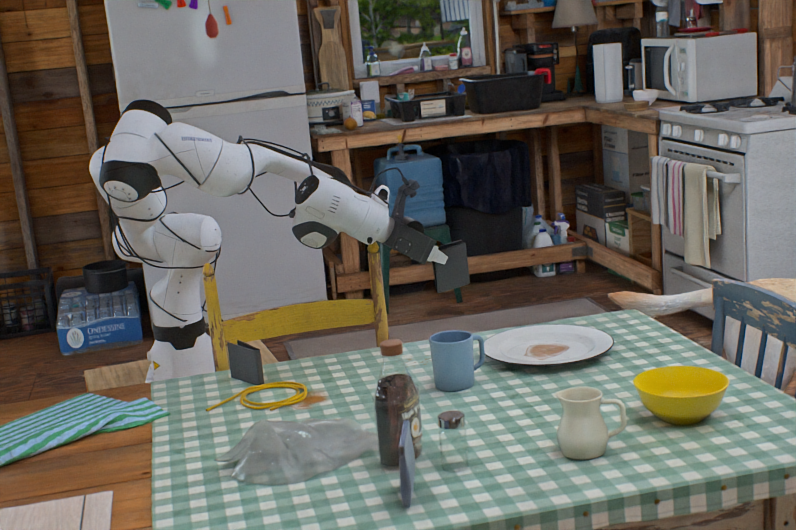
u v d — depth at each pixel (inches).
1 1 226.69
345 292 222.65
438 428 73.44
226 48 200.23
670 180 182.91
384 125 219.41
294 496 65.02
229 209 206.40
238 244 208.15
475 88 221.03
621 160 232.79
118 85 199.07
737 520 66.32
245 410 80.27
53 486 69.86
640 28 255.10
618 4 252.02
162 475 69.89
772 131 164.60
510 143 237.58
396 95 242.79
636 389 71.02
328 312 93.78
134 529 62.81
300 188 87.62
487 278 230.32
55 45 230.66
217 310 90.68
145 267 206.86
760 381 76.55
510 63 252.00
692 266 186.32
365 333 201.40
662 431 69.52
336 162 215.46
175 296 97.47
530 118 221.82
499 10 248.93
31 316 221.50
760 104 186.87
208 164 84.74
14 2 227.25
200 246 95.65
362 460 69.34
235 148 86.51
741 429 68.70
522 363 82.42
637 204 213.45
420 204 214.06
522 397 77.72
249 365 85.74
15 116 231.90
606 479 63.43
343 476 67.20
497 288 225.18
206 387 86.22
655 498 61.88
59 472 72.04
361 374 85.89
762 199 166.14
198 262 96.80
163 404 83.20
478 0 244.06
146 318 227.22
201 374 89.57
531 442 69.70
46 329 222.54
